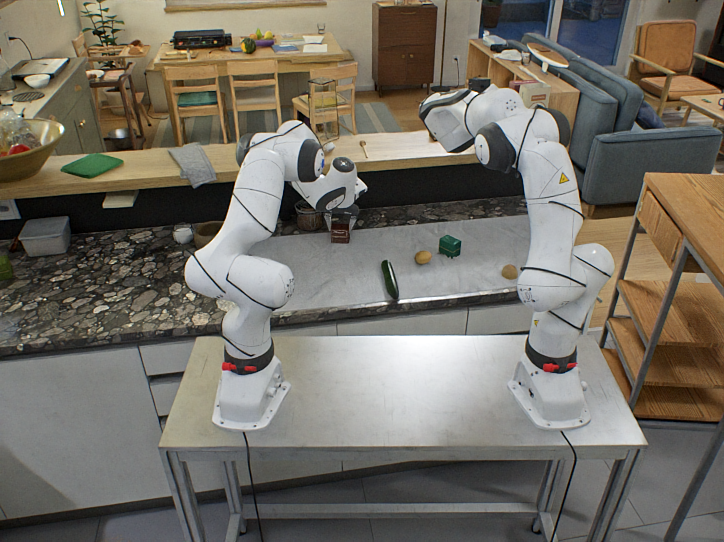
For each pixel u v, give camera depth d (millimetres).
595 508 2232
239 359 1388
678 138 3863
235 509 2072
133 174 1990
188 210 2224
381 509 2081
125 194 2028
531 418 1405
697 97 5063
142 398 1874
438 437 1367
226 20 6075
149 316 1777
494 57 4750
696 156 3956
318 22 6237
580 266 1275
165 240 2154
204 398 1475
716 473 2358
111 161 2055
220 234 1304
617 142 3803
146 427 1945
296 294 1865
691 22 5581
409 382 1518
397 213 2316
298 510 2079
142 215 2203
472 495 2284
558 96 3970
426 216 2293
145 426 1942
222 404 1388
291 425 1400
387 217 2289
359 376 1538
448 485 2323
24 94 3526
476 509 2078
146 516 2217
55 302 1839
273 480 2199
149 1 5860
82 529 2173
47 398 1810
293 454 1366
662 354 2575
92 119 4444
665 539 2104
